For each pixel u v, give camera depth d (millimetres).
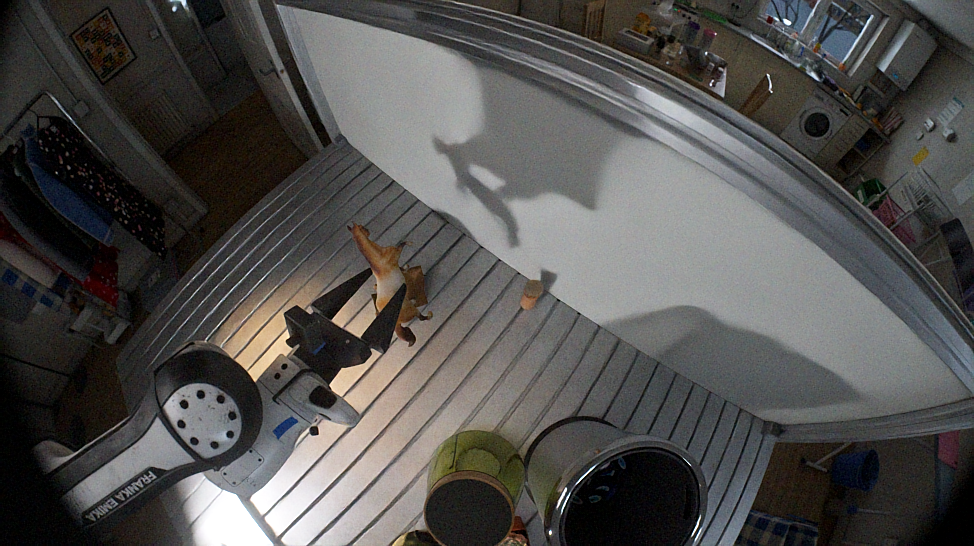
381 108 591
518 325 634
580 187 373
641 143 271
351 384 514
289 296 616
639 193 315
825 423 292
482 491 254
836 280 186
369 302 649
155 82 1480
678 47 1965
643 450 266
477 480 264
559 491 239
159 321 470
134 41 1097
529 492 396
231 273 627
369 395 506
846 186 1941
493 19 260
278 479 337
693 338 428
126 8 875
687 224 295
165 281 1081
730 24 2402
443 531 213
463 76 367
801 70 2003
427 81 423
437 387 536
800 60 2161
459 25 259
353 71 562
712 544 273
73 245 424
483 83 354
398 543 290
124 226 719
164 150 1811
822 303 210
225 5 993
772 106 2508
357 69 543
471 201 609
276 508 290
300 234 730
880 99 1660
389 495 374
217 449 98
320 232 740
